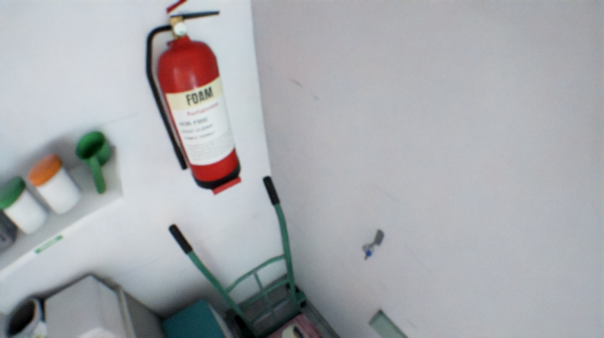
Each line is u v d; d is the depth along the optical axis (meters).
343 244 0.767
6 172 0.354
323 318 1.475
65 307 0.548
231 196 0.957
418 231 0.466
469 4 0.206
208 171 0.628
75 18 0.318
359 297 0.856
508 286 0.323
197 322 0.980
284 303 1.526
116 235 0.699
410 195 0.444
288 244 0.929
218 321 1.048
